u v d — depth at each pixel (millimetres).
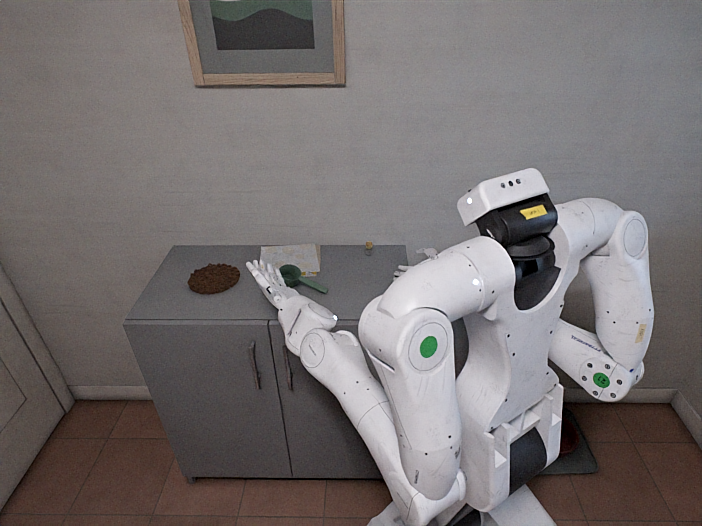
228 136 1363
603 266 799
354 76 1262
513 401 788
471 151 1376
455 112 1312
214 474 1632
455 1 1157
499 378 771
